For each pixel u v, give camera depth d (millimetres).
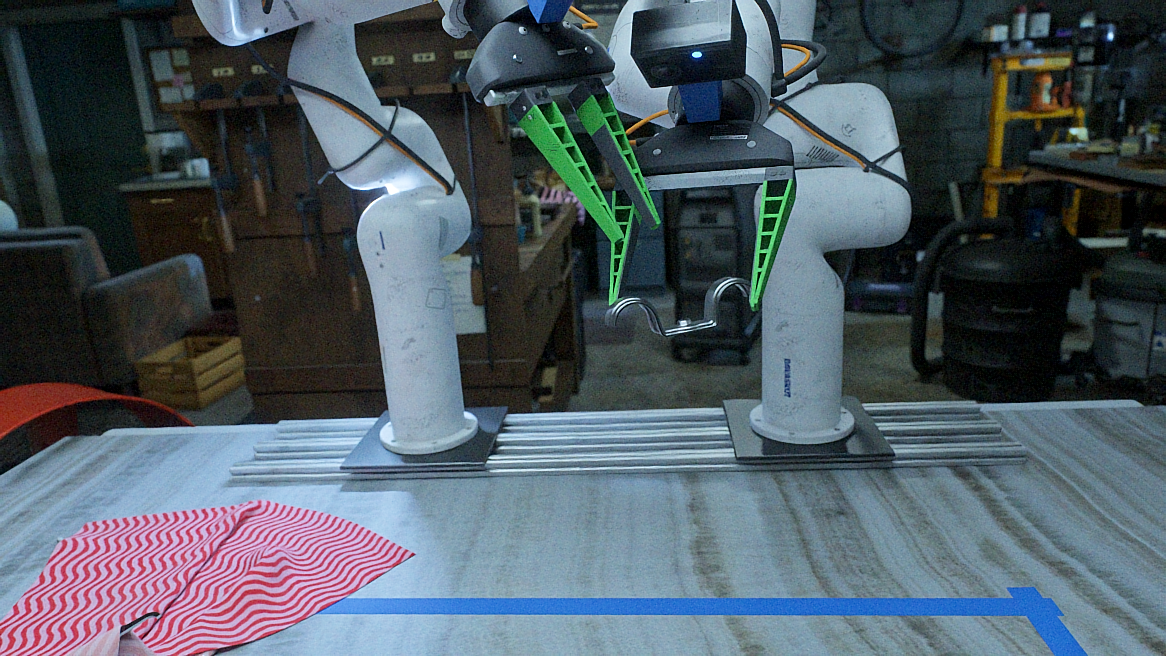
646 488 926
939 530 802
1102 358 3174
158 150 5822
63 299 3570
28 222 6083
